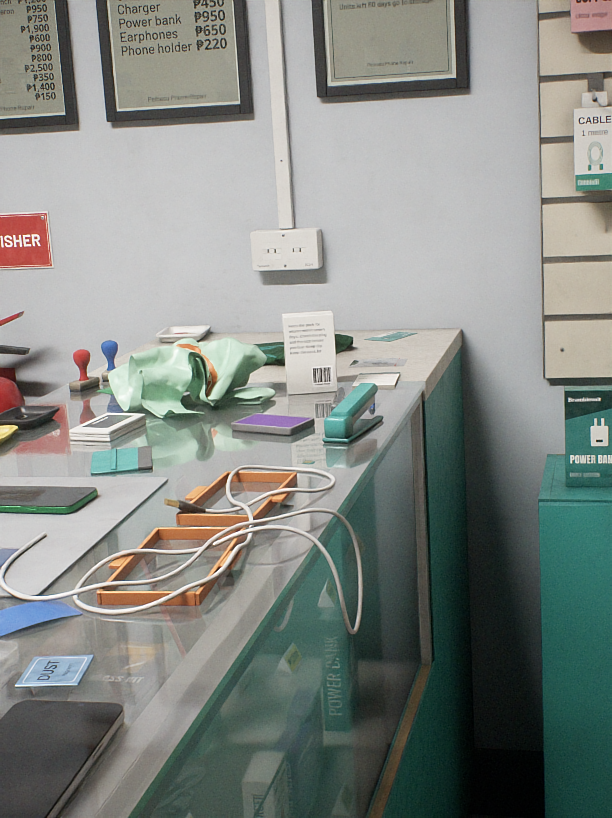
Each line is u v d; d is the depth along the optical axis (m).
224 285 2.392
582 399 2.077
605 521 2.025
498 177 2.238
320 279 2.349
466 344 2.316
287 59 2.273
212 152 2.341
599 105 2.080
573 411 2.084
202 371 1.752
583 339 2.249
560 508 2.037
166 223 2.390
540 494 2.084
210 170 2.349
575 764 2.128
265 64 2.284
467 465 2.366
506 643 2.426
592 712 2.101
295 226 2.337
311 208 2.323
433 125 2.242
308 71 2.270
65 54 2.343
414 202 2.280
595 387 2.088
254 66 2.289
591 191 2.190
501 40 2.186
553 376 2.275
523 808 2.494
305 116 2.289
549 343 2.263
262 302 2.383
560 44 2.148
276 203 2.336
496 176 2.238
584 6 2.079
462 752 2.293
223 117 2.322
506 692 2.448
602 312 2.231
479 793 2.508
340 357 2.092
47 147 2.409
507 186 2.238
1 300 2.500
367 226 2.308
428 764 1.890
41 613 1.043
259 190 2.337
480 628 2.431
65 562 1.166
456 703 2.215
